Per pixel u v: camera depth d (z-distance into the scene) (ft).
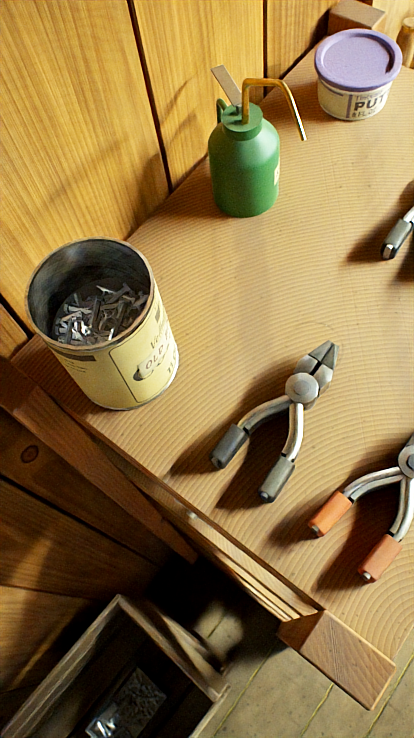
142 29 1.645
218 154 1.882
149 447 1.748
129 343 1.463
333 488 1.646
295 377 1.719
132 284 1.714
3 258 1.691
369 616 1.496
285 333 1.873
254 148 1.846
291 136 2.239
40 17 1.360
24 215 1.665
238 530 1.619
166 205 2.147
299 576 1.553
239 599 5.765
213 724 5.324
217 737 5.281
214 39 1.934
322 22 2.467
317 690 5.370
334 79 2.098
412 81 2.307
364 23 2.335
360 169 2.138
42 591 3.493
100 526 3.691
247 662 5.518
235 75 2.151
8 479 2.523
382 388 1.762
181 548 4.966
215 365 1.846
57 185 1.708
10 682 3.944
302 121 2.268
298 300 1.922
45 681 3.843
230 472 1.692
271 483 1.596
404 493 1.554
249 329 1.891
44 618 3.786
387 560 1.483
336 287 1.930
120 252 1.594
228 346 1.871
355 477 1.654
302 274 1.964
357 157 2.164
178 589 5.845
